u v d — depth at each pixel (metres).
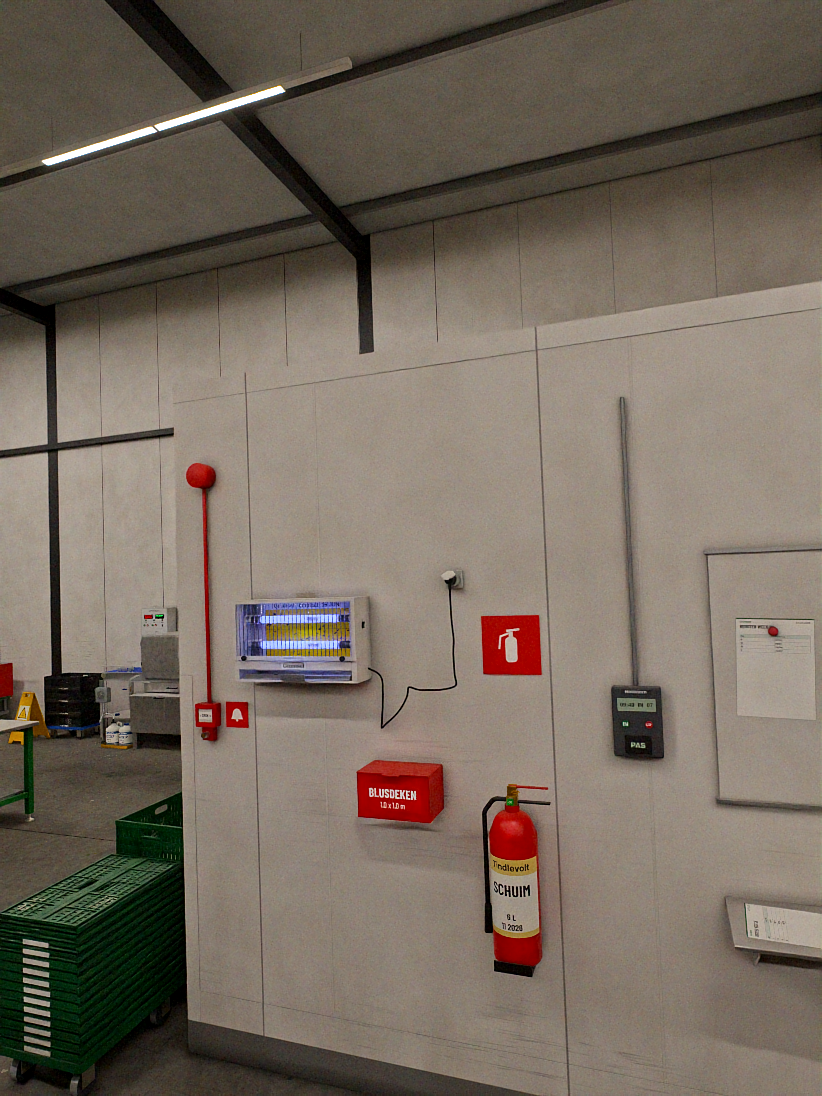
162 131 6.242
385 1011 2.500
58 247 8.340
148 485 9.328
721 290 6.959
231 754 2.744
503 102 6.079
